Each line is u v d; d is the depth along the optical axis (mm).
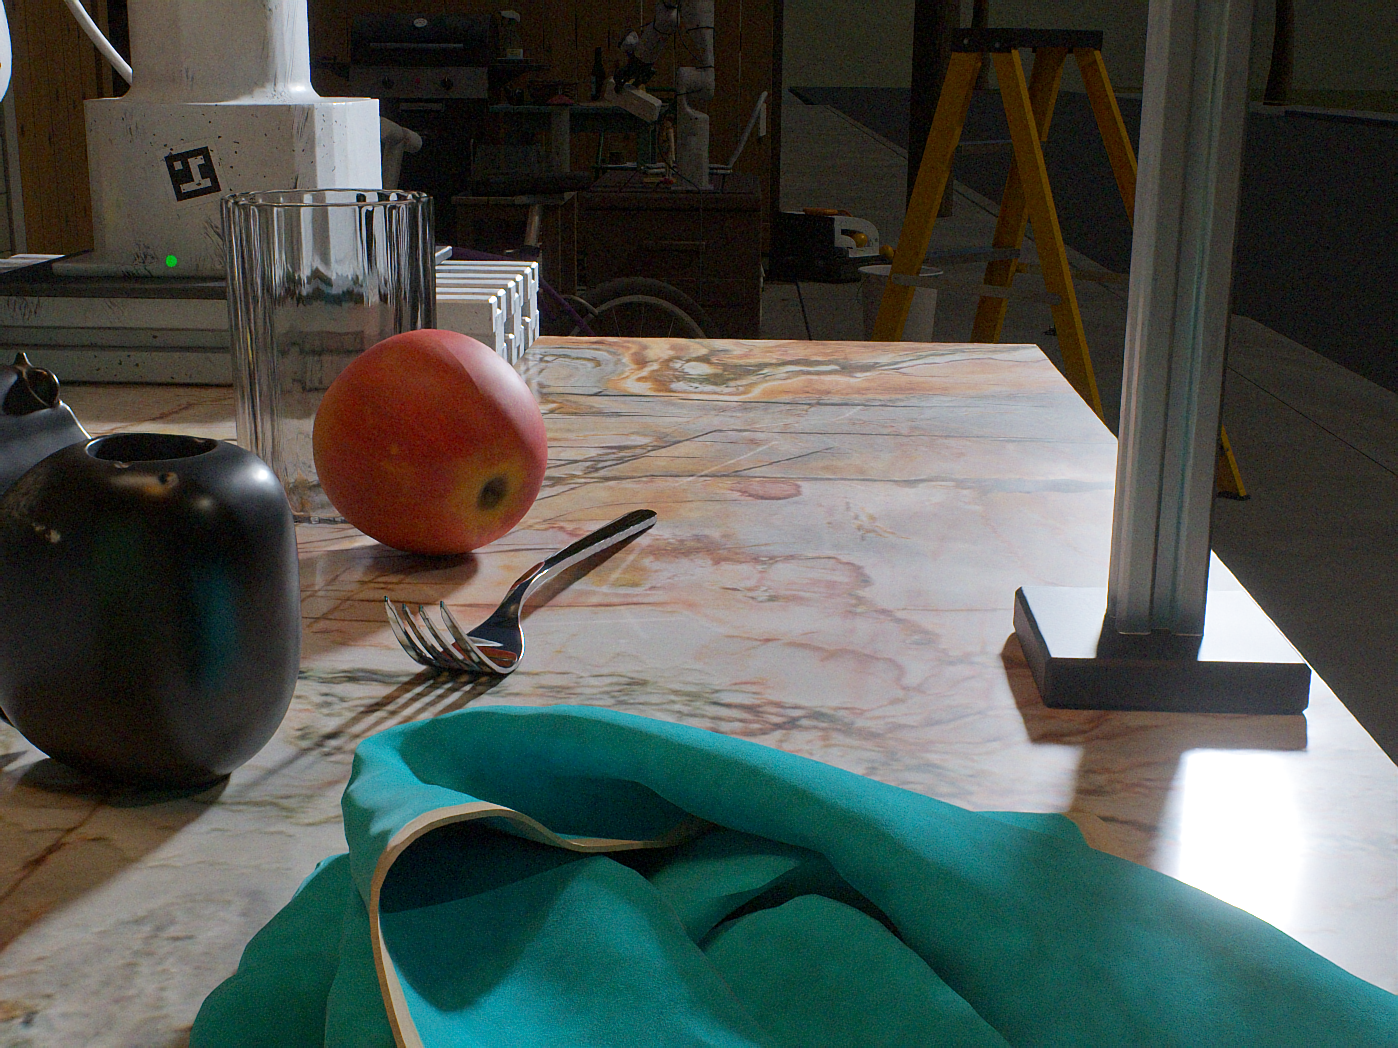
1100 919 271
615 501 599
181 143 783
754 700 416
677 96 5094
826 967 259
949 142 3914
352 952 248
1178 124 397
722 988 252
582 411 749
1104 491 619
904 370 854
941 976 260
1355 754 387
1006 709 412
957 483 629
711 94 5084
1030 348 921
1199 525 420
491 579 509
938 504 599
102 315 791
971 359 886
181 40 793
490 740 307
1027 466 656
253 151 789
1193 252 408
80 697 346
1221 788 368
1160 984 264
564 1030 241
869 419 738
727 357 886
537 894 265
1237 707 410
